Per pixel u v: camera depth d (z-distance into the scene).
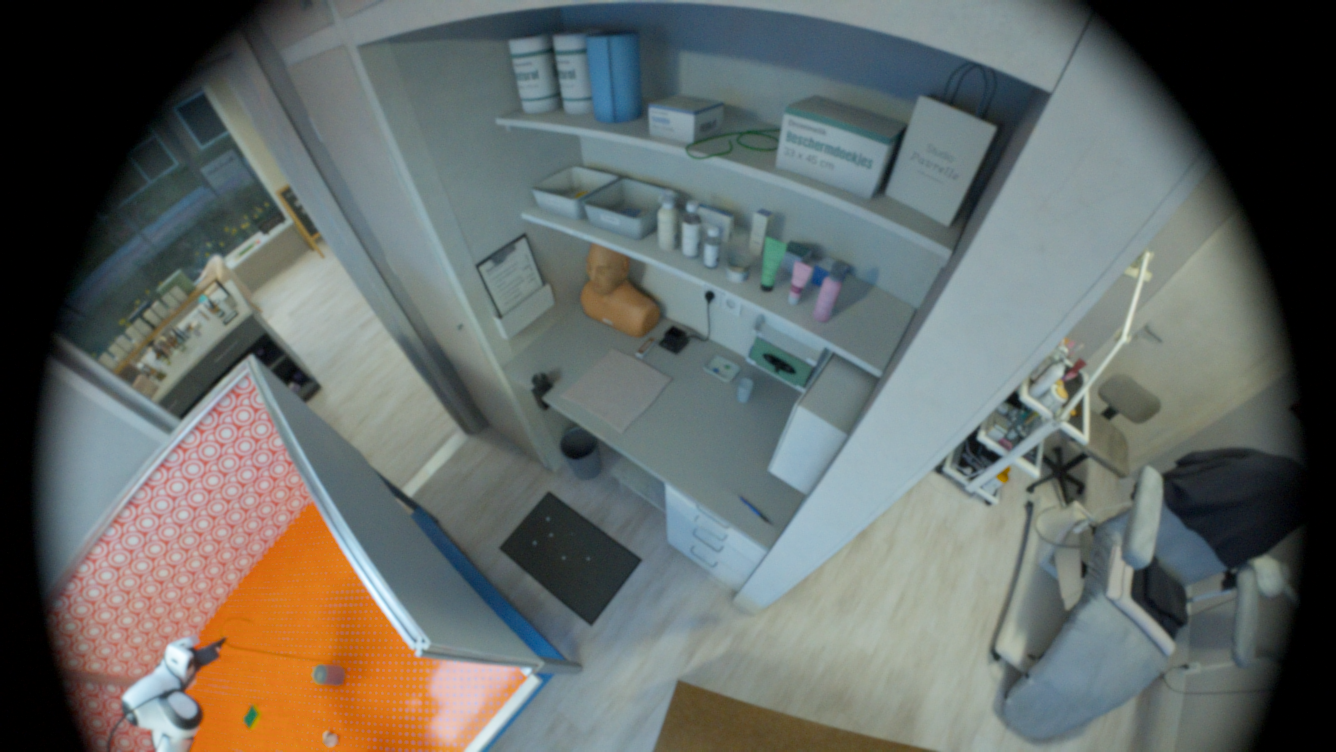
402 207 0.934
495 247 1.173
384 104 0.641
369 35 0.469
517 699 1.151
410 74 0.636
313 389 2.675
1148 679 1.188
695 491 1.280
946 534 2.141
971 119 0.427
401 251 1.201
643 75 0.845
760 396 1.447
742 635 1.930
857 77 0.601
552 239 1.345
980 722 1.670
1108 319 1.713
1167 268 1.289
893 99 0.596
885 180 0.631
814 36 0.576
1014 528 2.145
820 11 0.223
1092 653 1.311
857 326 0.896
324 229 1.130
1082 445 1.812
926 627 1.911
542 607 1.995
